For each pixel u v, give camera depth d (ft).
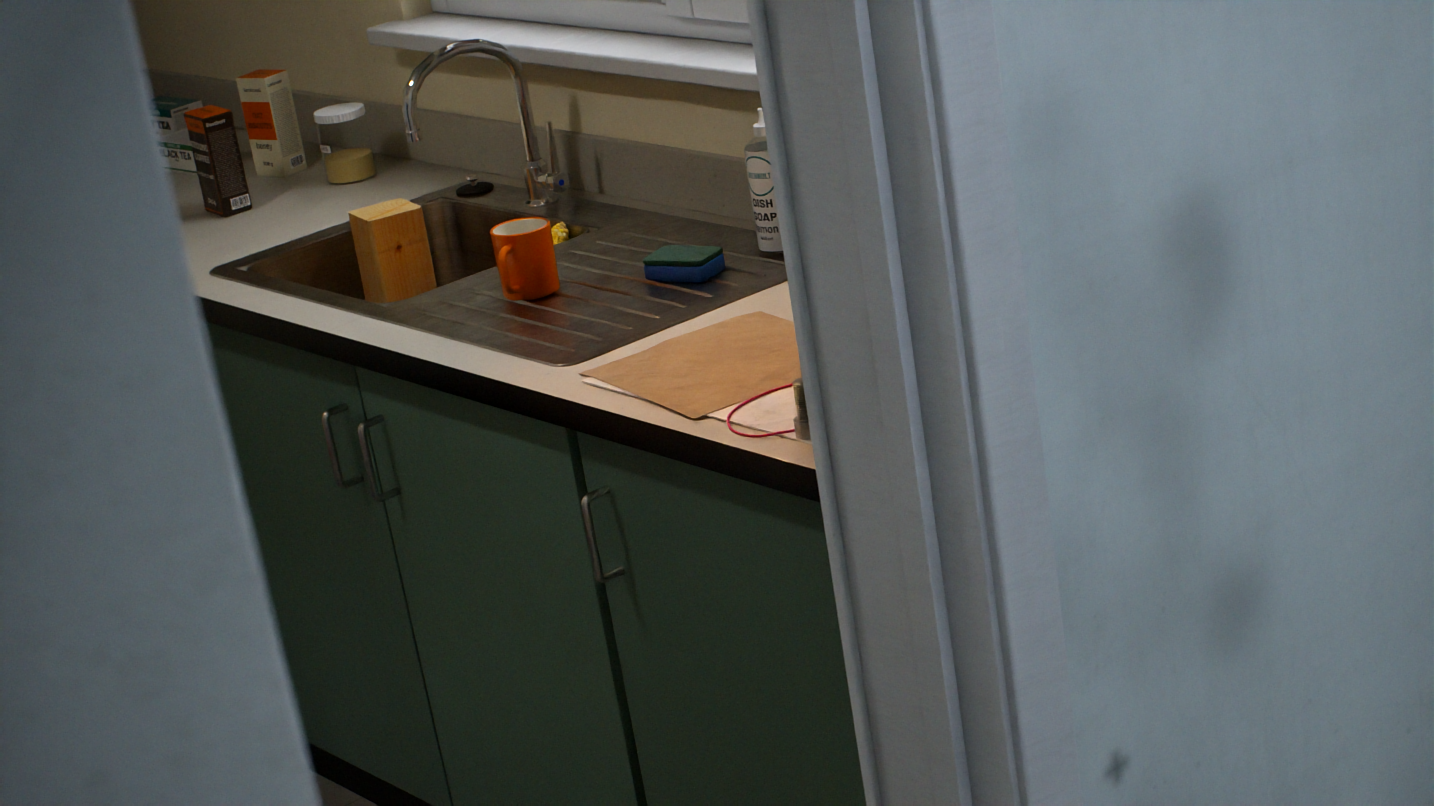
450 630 11.673
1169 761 6.452
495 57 12.807
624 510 10.229
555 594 10.865
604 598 10.653
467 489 11.085
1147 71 5.860
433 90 13.702
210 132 13.169
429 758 12.312
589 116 12.748
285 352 11.868
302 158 14.104
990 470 5.714
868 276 5.674
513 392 10.248
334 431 11.794
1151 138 5.918
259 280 12.101
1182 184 6.029
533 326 10.883
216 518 0.778
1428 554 7.099
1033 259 5.719
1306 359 6.513
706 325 10.635
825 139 5.671
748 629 9.897
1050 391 5.849
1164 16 5.863
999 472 5.728
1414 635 7.133
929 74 5.377
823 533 9.316
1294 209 6.352
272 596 12.947
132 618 0.767
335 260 12.742
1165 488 6.215
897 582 6.070
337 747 13.040
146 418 0.756
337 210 13.186
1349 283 6.578
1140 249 5.970
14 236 0.716
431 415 11.079
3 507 0.732
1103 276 5.897
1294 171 6.321
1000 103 5.479
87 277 0.733
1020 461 5.757
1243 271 6.258
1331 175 6.432
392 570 11.874
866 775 6.421
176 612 0.777
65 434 0.740
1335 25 6.320
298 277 12.609
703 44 12.078
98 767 0.771
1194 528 6.328
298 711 13.231
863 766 6.416
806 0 5.546
